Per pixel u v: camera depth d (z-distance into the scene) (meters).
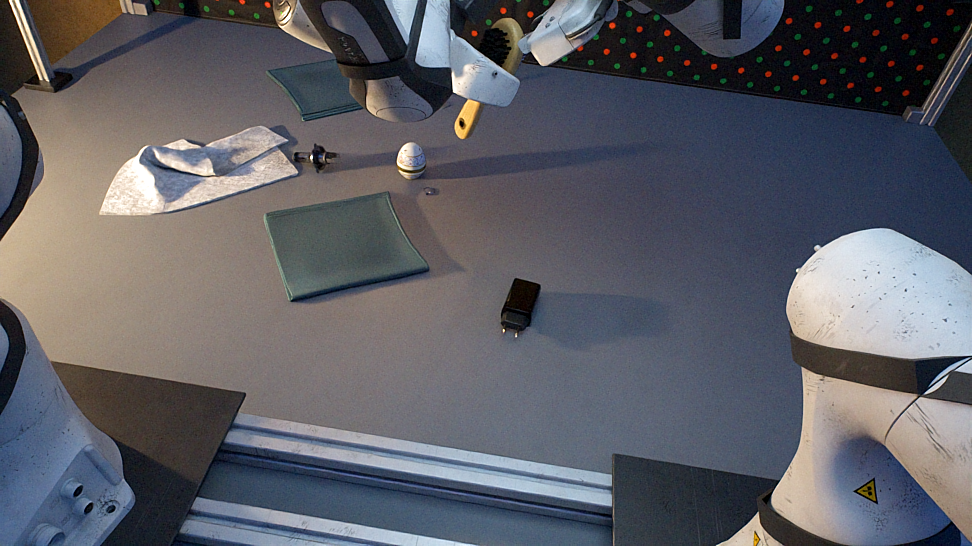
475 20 0.806
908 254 0.432
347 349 0.896
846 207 1.231
